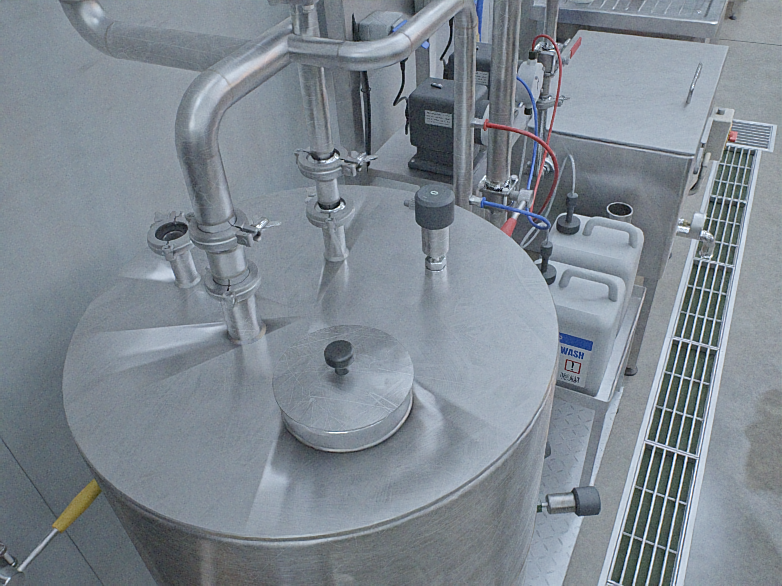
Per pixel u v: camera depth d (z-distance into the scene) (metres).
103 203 1.033
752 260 2.745
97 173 1.008
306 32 0.726
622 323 1.853
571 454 1.987
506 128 0.946
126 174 1.059
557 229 1.744
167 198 1.155
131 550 1.311
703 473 2.027
